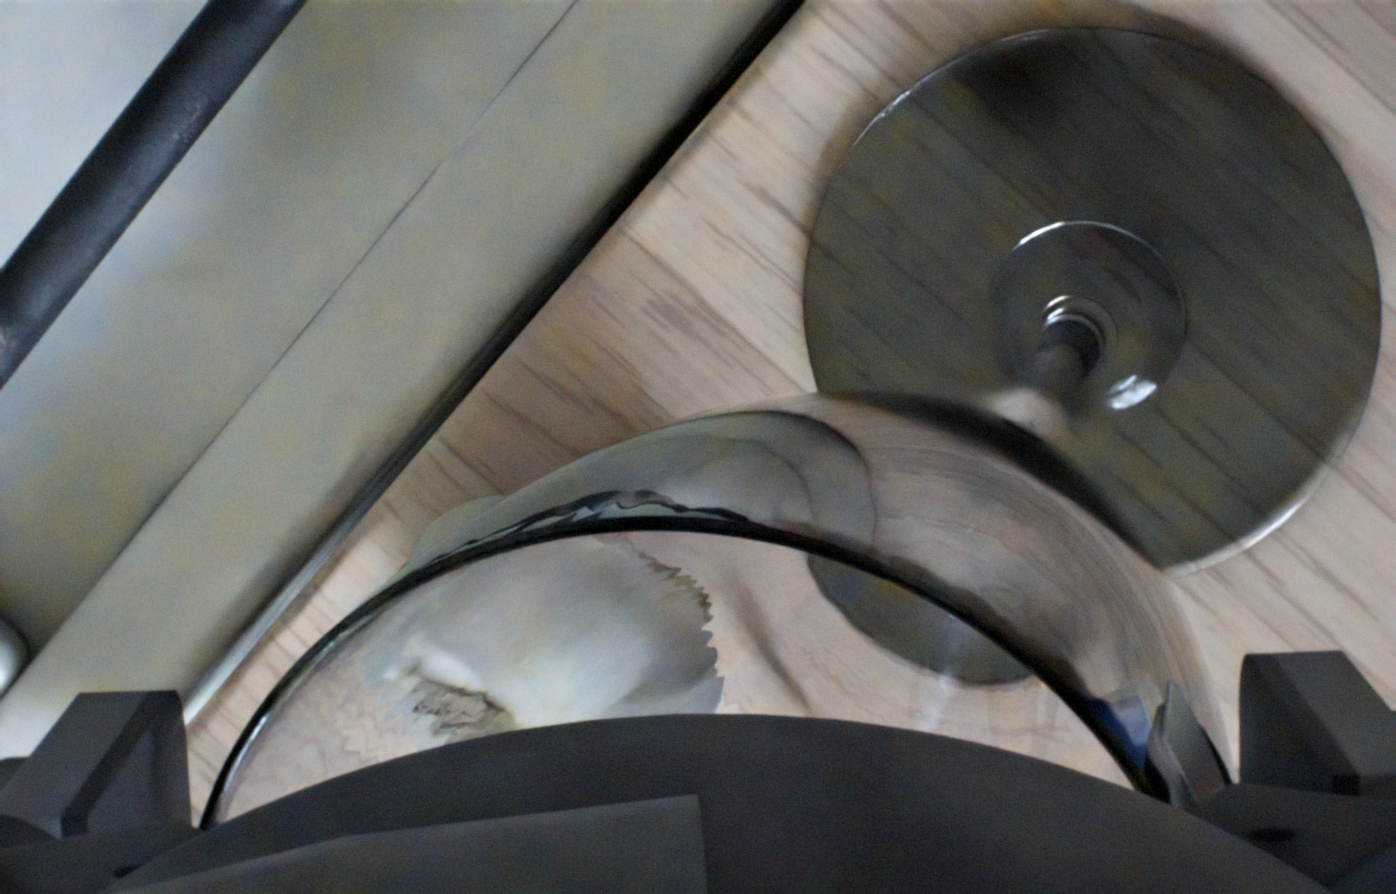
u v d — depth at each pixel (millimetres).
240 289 498
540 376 459
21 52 497
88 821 201
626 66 464
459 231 475
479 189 473
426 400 484
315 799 110
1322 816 170
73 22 494
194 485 494
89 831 201
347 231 492
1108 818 106
